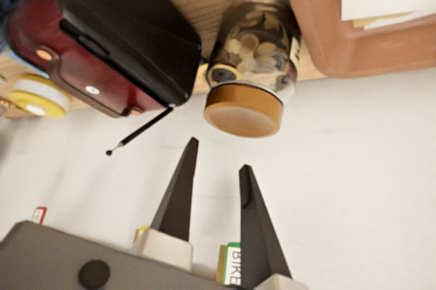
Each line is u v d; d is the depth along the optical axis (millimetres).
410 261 193
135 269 62
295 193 252
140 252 78
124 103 227
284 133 283
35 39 165
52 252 55
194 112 354
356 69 213
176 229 95
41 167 474
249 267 118
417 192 208
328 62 213
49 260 54
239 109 182
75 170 423
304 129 274
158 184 333
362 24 203
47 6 147
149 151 364
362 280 202
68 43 161
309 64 266
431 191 204
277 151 278
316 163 255
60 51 170
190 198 112
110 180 376
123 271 60
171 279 65
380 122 242
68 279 53
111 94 215
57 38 158
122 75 187
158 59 201
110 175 380
